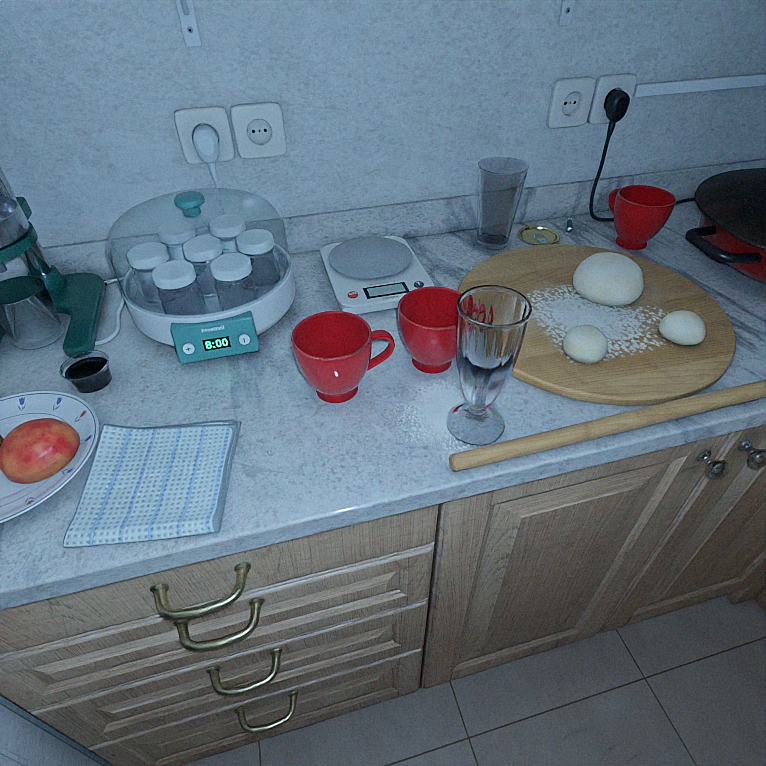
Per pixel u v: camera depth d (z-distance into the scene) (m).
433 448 0.617
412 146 0.916
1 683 0.641
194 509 0.548
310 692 0.949
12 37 0.681
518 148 0.972
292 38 0.764
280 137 0.836
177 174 0.844
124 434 0.624
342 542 0.637
